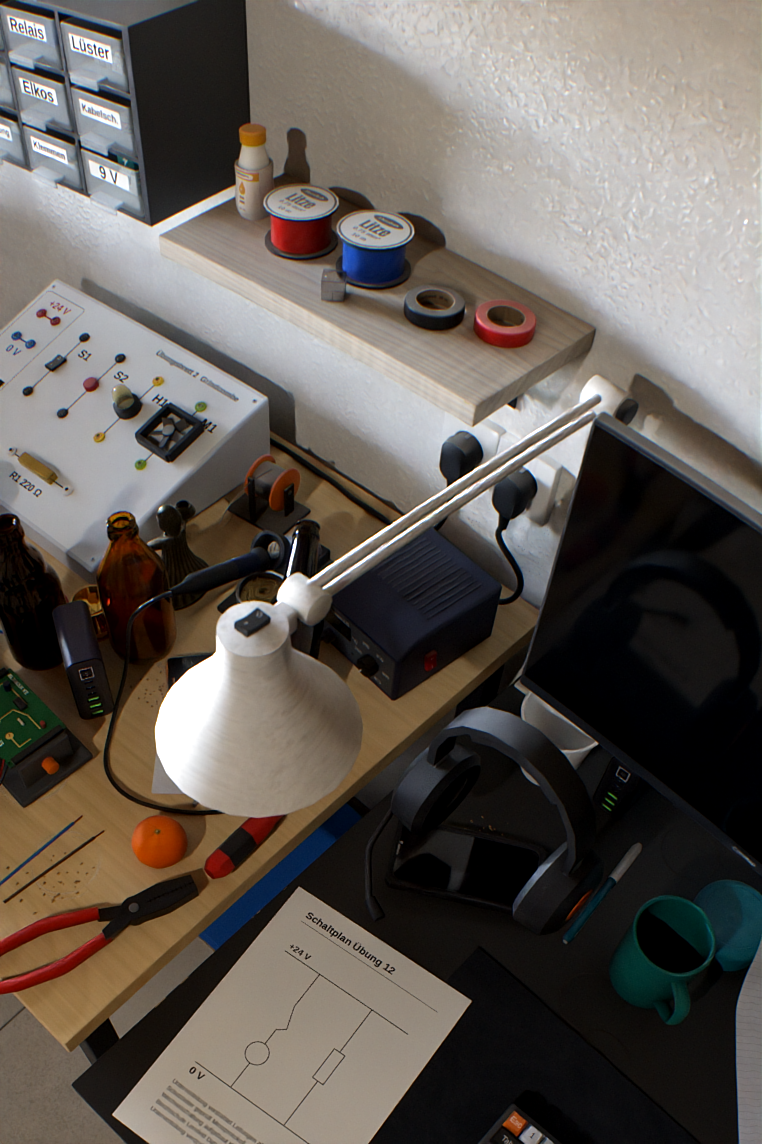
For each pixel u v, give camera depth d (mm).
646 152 637
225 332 1156
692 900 1059
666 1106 986
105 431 1141
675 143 615
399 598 1020
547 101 656
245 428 1113
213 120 837
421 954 1044
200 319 1168
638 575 763
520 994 1025
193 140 842
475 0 621
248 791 683
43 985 977
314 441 1201
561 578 831
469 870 1064
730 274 669
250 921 1060
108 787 1048
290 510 1158
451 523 1136
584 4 571
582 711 939
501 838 1072
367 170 827
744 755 816
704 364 748
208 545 1158
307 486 1189
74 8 723
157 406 1132
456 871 1063
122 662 1102
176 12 718
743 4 501
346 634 1055
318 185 880
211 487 1150
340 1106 989
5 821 1038
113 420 1141
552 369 797
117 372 1153
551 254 769
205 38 757
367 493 1184
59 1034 960
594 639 856
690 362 756
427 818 957
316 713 672
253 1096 995
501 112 690
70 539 1123
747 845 892
